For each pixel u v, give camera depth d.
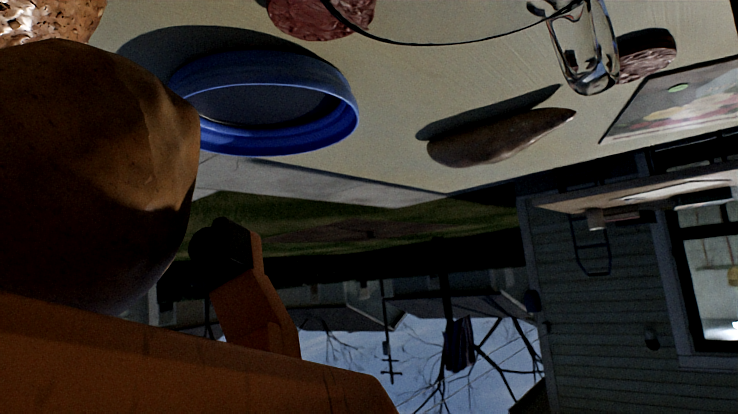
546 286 4.674
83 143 0.084
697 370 3.801
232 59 0.303
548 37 0.340
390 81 0.388
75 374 0.058
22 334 0.055
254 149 0.464
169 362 0.072
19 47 0.089
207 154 2.776
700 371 3.787
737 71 0.442
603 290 4.315
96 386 0.060
